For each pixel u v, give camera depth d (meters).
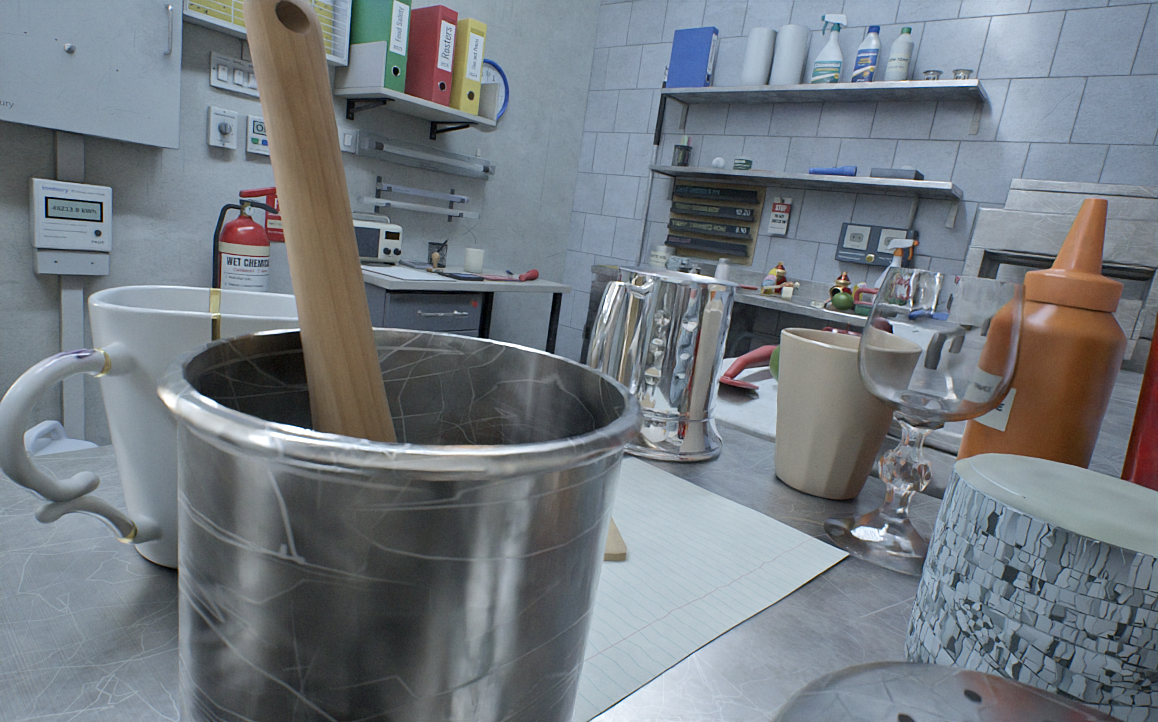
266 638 0.093
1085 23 1.966
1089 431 0.329
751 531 0.339
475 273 2.611
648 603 0.260
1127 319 1.066
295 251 0.141
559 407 0.158
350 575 0.090
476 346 0.166
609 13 3.106
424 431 0.170
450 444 0.171
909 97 2.231
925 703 0.076
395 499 0.088
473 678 0.099
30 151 1.663
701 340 0.430
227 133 1.960
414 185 2.571
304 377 0.150
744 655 0.237
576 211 3.314
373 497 0.087
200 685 0.103
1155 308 1.169
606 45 3.128
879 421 0.388
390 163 2.466
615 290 0.406
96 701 0.176
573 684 0.124
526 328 3.278
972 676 0.083
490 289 2.319
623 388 0.136
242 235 1.964
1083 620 0.188
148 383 0.211
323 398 0.137
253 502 0.090
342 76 2.184
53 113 1.580
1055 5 2.011
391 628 0.092
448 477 0.086
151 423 0.216
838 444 0.391
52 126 1.585
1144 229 1.172
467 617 0.095
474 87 2.322
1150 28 1.873
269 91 0.144
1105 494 0.218
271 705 0.096
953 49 2.194
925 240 2.284
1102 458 0.434
